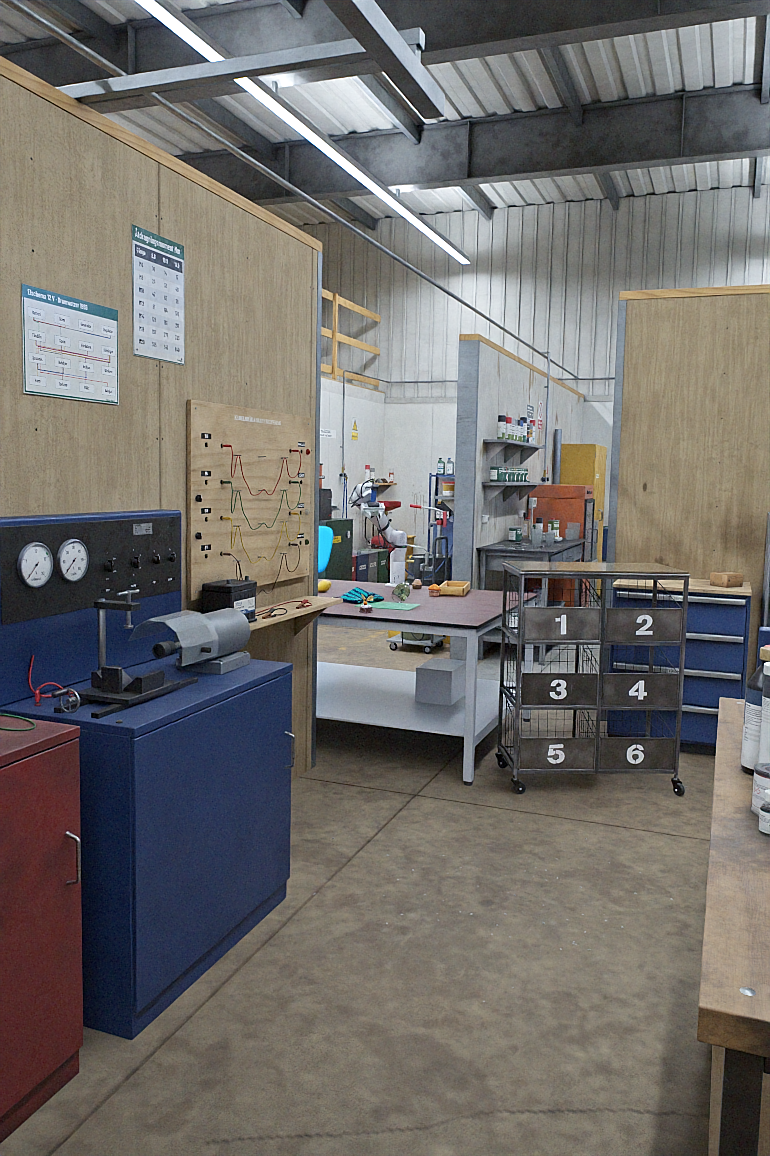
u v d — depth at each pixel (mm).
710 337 5074
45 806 2003
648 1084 2188
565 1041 2349
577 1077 2209
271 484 3879
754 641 5128
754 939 1112
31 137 2513
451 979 2627
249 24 6883
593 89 8272
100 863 2300
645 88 8227
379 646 7698
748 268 10883
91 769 2285
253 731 2795
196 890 2536
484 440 7152
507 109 8698
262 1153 1941
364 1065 2237
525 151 8862
